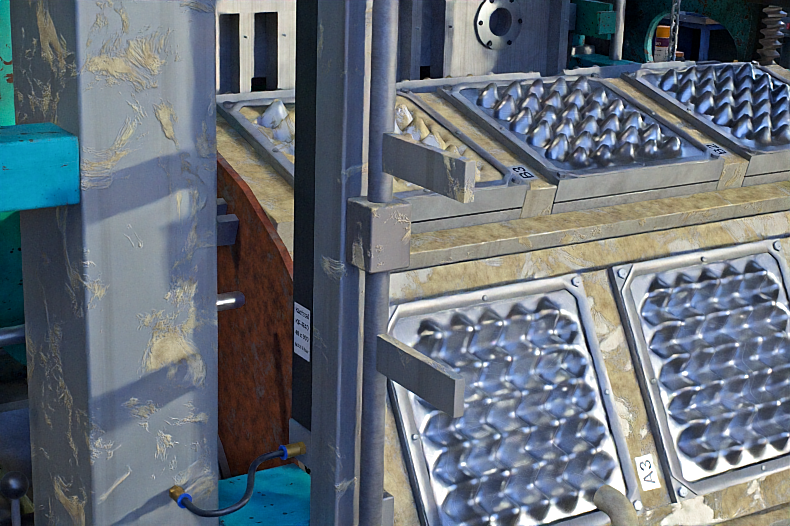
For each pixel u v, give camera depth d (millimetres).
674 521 1962
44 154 1342
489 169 2025
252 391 1898
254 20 2742
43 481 1614
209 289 1480
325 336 1485
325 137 1429
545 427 1817
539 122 2165
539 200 2032
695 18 8650
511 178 2011
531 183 2030
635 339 1940
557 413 1856
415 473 1716
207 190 1448
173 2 1373
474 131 2160
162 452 1501
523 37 3103
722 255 2063
